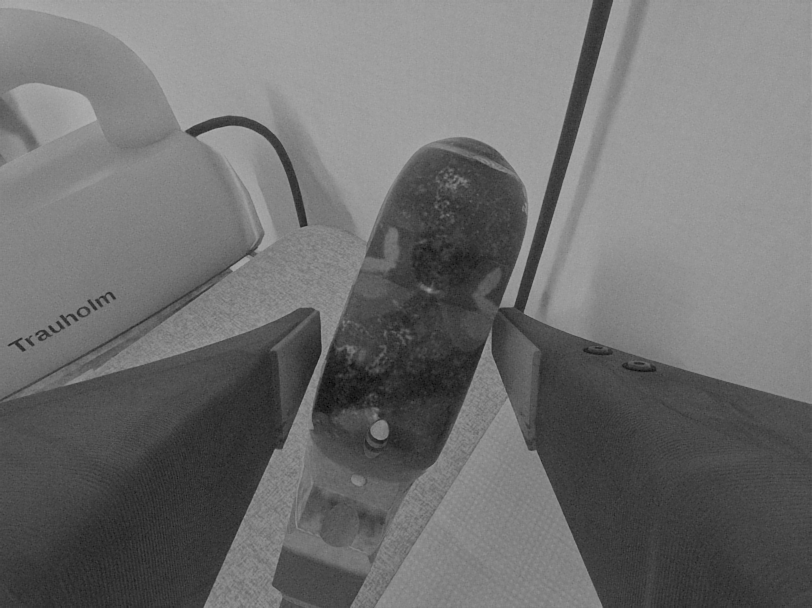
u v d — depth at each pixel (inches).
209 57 13.95
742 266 7.72
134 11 15.10
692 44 6.39
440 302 3.14
